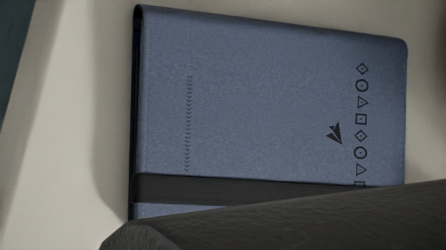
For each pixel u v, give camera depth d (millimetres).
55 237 388
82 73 399
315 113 440
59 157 391
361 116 453
